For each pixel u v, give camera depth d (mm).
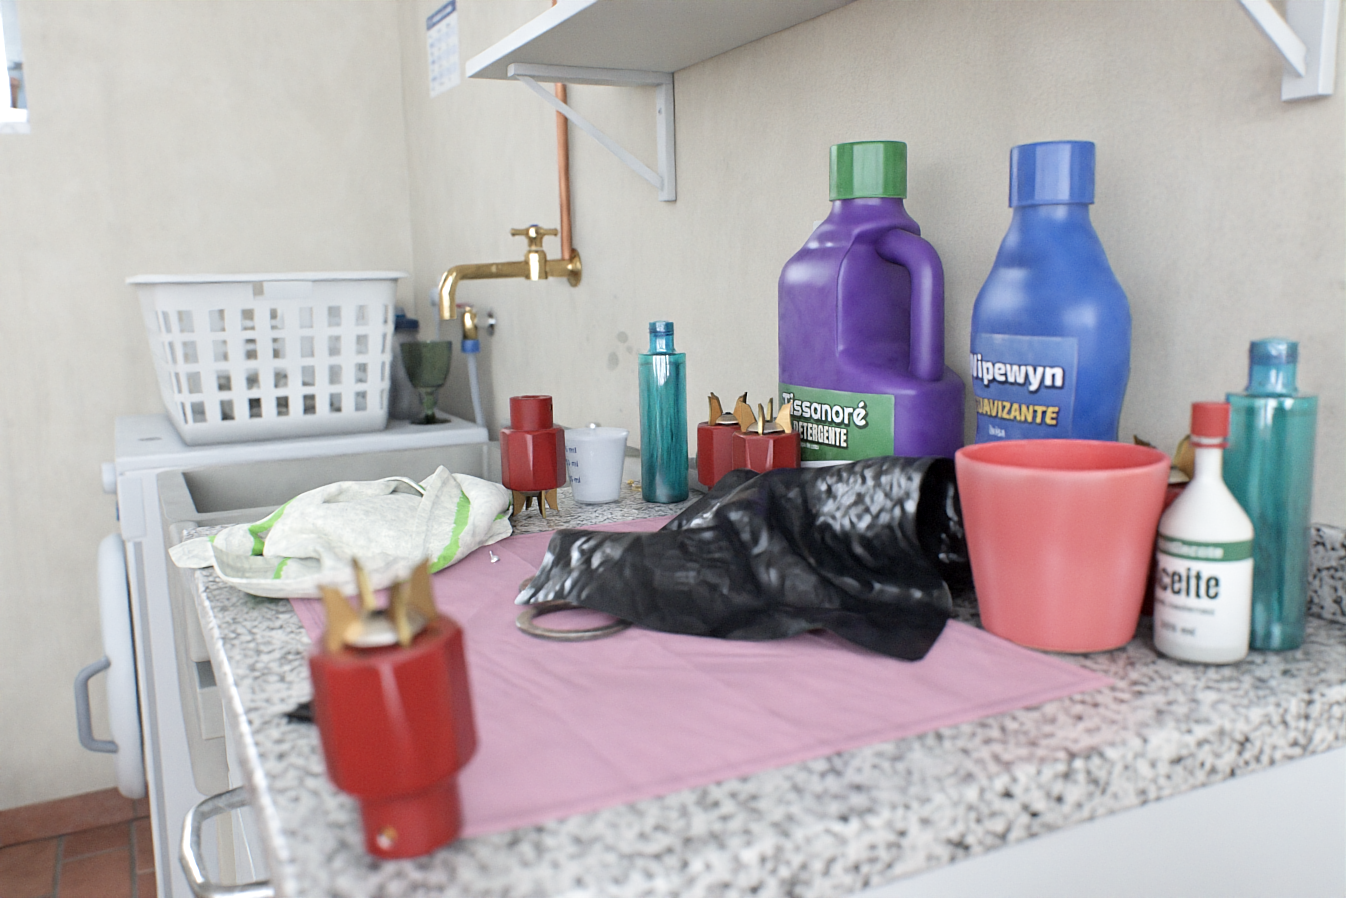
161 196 2256
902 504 640
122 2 2188
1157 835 485
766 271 1148
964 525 613
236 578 716
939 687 530
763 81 1124
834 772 445
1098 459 632
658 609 628
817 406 846
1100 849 471
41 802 2291
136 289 2110
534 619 648
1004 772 442
